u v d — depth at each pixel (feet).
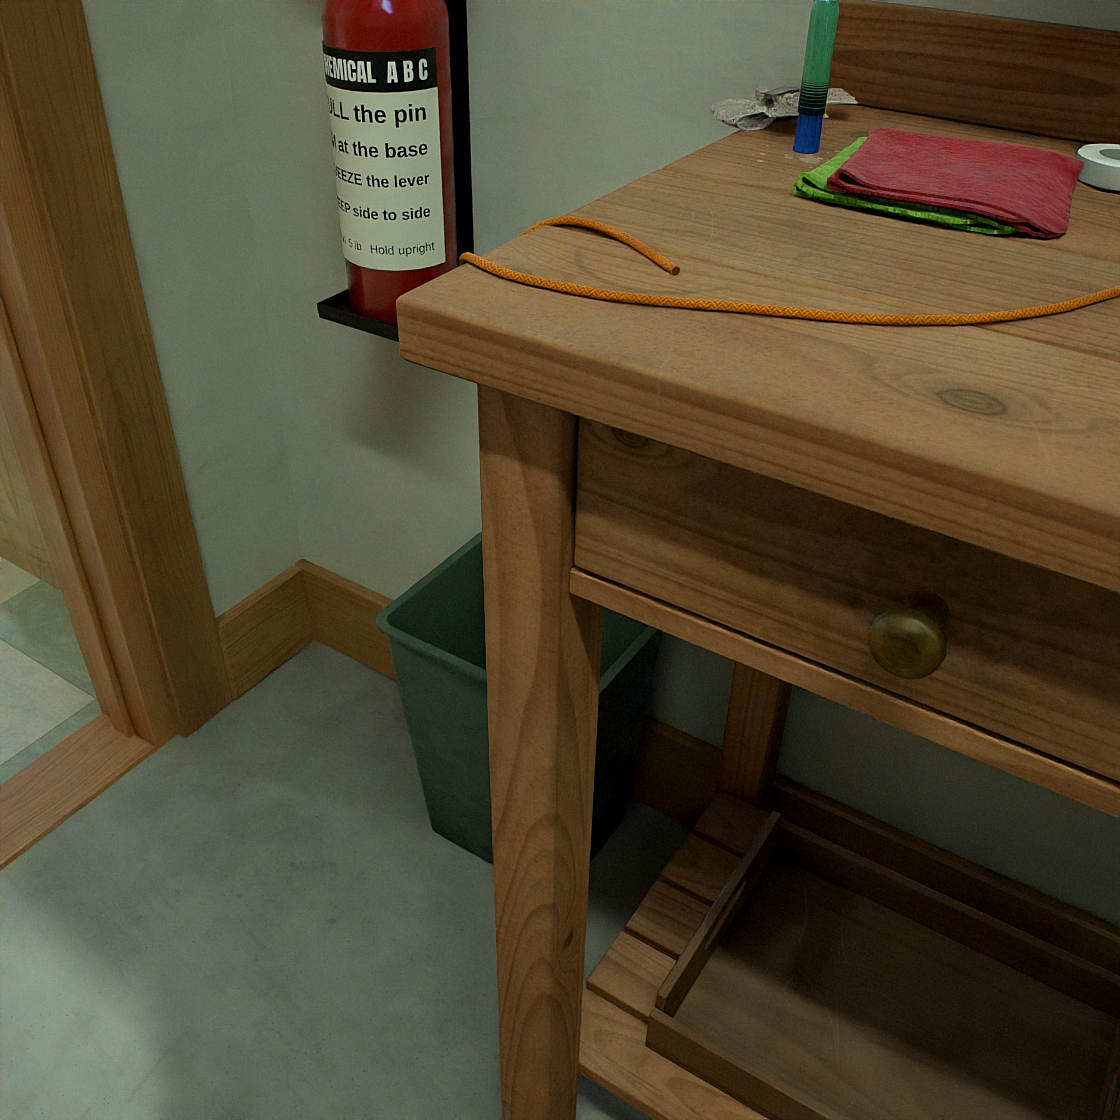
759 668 1.634
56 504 3.930
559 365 1.443
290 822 4.309
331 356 4.195
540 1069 2.709
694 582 1.621
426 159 3.062
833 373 1.367
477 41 3.129
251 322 4.247
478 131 3.287
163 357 3.935
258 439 4.507
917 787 3.609
